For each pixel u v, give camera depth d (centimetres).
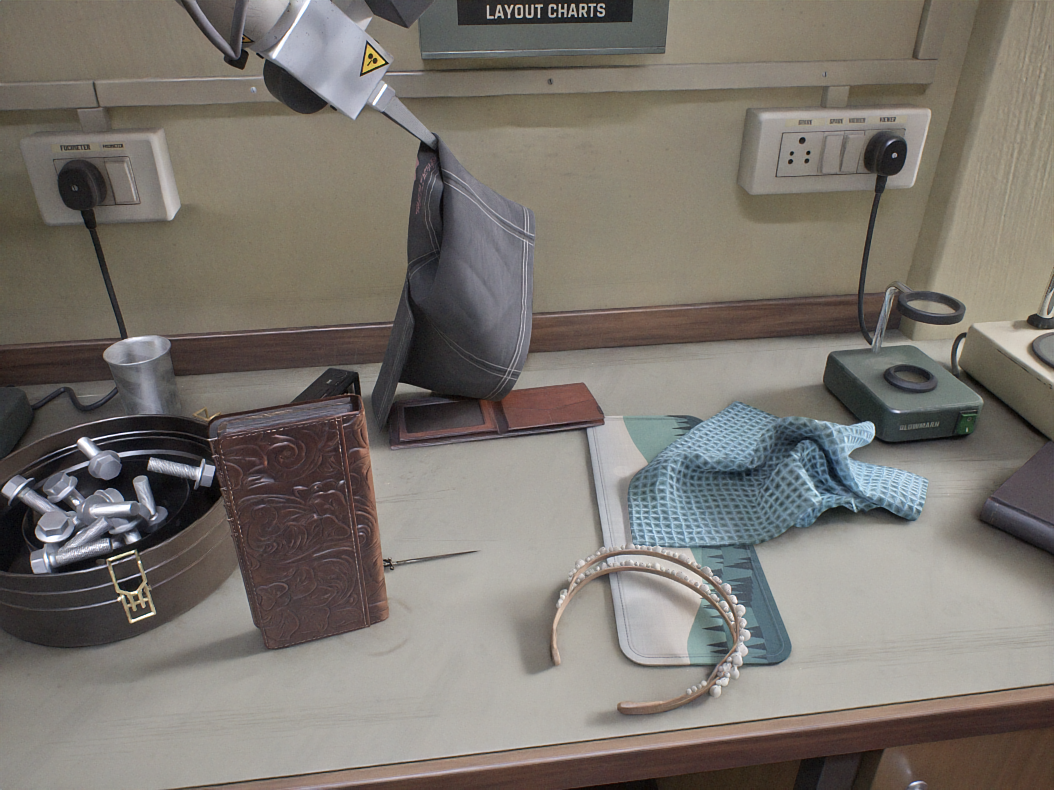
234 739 52.7
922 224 98.7
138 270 89.2
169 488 71.6
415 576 65.8
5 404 81.3
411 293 75.1
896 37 87.0
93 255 87.7
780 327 102.2
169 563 59.2
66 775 50.5
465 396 88.1
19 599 56.8
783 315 101.4
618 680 56.7
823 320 102.5
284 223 88.6
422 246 73.5
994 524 70.1
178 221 87.0
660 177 91.6
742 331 101.8
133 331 92.7
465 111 85.1
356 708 54.8
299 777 50.4
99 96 78.3
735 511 71.9
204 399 90.2
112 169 78.5
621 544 68.6
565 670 57.5
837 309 101.9
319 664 58.0
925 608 62.5
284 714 54.4
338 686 56.4
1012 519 68.6
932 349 99.8
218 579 63.9
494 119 85.9
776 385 92.3
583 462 79.4
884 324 87.9
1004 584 64.6
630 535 69.6
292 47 56.5
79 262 87.9
